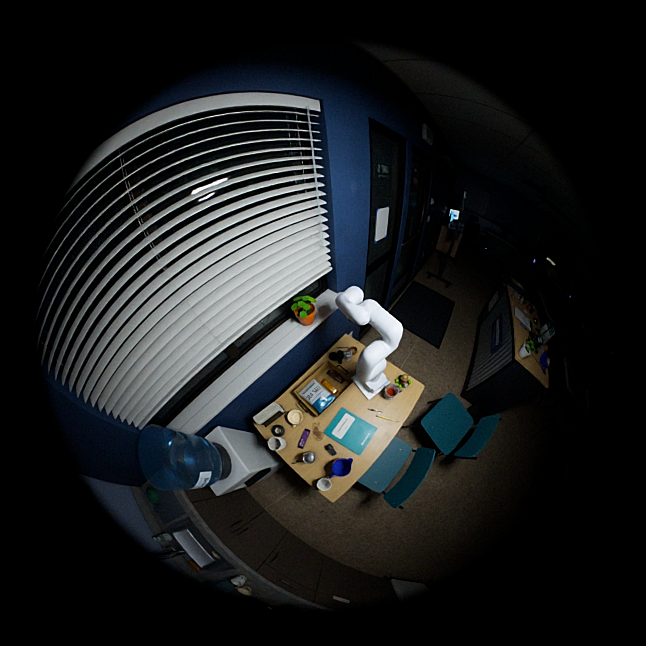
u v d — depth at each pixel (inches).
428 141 28.75
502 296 52.83
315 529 28.01
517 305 39.09
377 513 30.94
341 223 28.74
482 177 81.64
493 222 106.79
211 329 21.04
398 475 40.48
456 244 118.05
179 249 12.93
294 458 28.49
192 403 24.67
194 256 14.72
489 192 88.50
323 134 14.34
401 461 32.65
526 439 25.48
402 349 75.50
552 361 41.92
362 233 35.55
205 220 13.35
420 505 29.13
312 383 38.90
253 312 26.75
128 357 11.65
